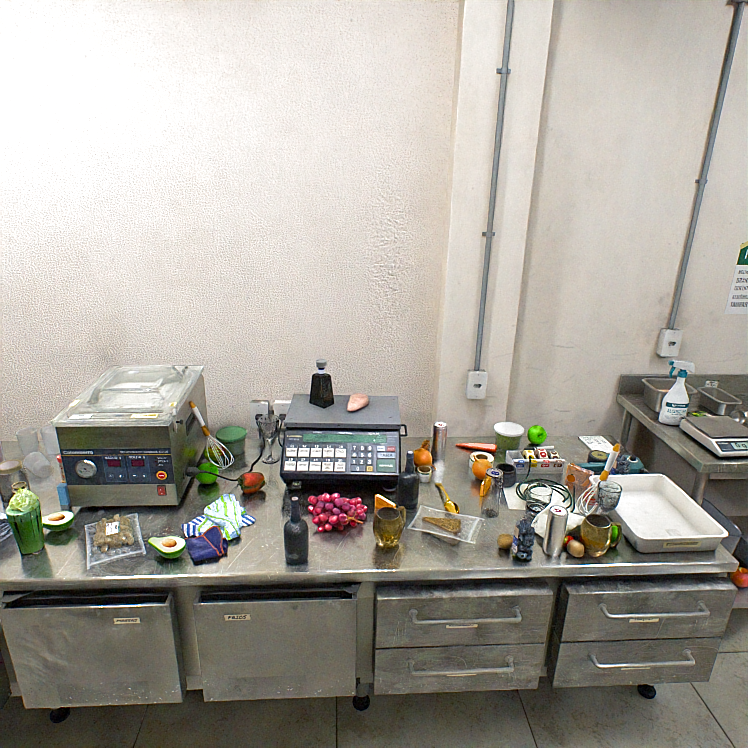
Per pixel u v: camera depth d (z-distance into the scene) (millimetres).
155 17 1872
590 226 2209
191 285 2197
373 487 2000
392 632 1612
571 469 2047
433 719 1919
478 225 2083
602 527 1627
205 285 2200
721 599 1644
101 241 2117
